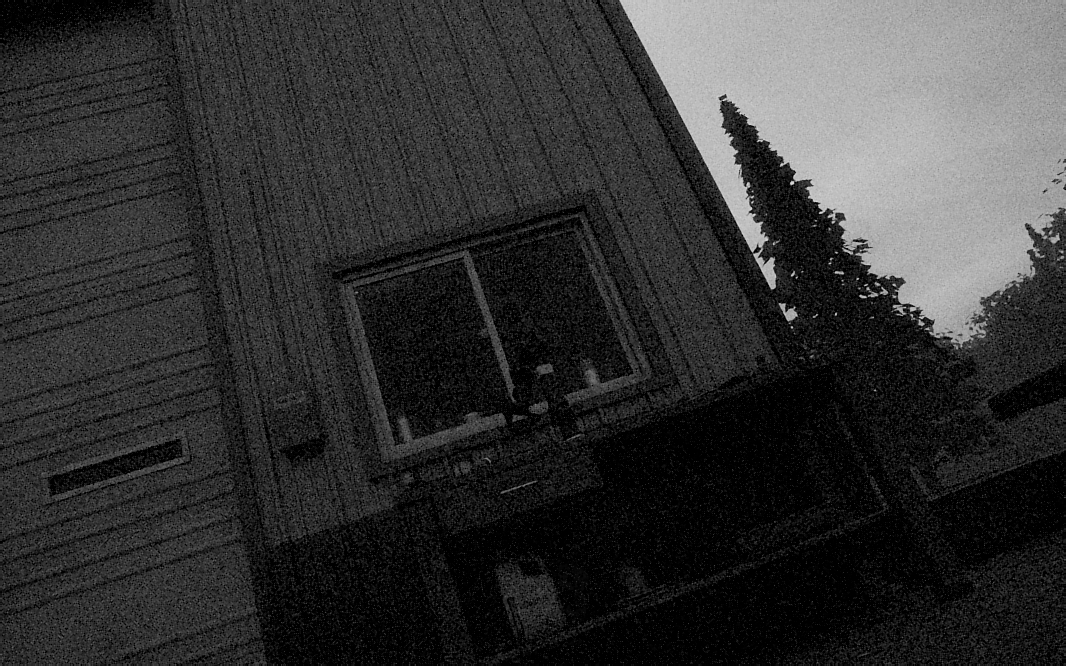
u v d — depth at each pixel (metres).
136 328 3.372
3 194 3.635
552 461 2.331
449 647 2.128
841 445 3.043
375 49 3.863
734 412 2.764
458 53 3.857
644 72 3.833
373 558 2.810
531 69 3.844
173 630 2.857
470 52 3.877
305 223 3.413
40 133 3.802
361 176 3.508
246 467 2.915
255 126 3.621
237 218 3.409
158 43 4.078
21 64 3.983
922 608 2.284
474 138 3.647
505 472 2.312
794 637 2.683
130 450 3.135
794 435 2.948
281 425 2.915
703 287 3.343
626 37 3.930
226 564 2.966
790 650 2.426
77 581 2.918
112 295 3.434
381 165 3.561
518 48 3.893
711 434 2.985
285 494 2.903
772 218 25.305
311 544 2.826
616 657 2.701
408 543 2.824
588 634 2.730
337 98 3.700
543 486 2.297
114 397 3.235
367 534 2.846
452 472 2.955
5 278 3.452
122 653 2.810
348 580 2.778
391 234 3.405
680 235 3.441
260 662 2.816
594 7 4.046
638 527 2.899
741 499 2.958
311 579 2.774
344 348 3.138
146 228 3.590
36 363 3.285
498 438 2.998
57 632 2.838
